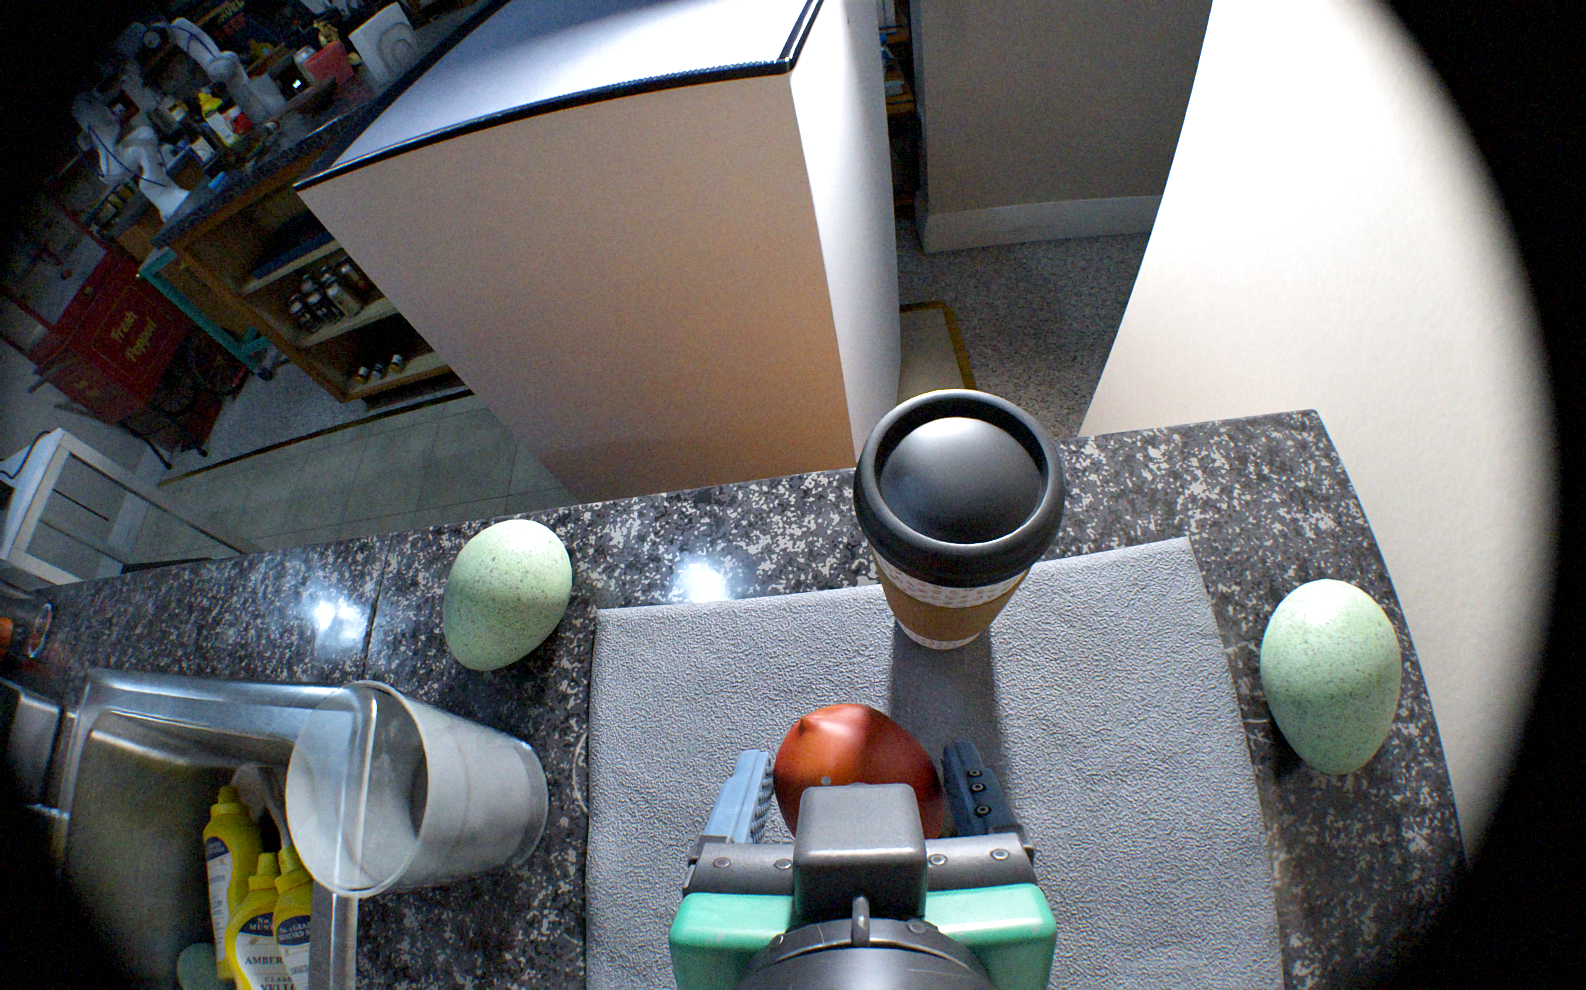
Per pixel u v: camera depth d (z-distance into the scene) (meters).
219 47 2.263
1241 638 0.221
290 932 0.318
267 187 1.059
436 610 0.319
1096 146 1.299
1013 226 1.534
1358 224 0.214
